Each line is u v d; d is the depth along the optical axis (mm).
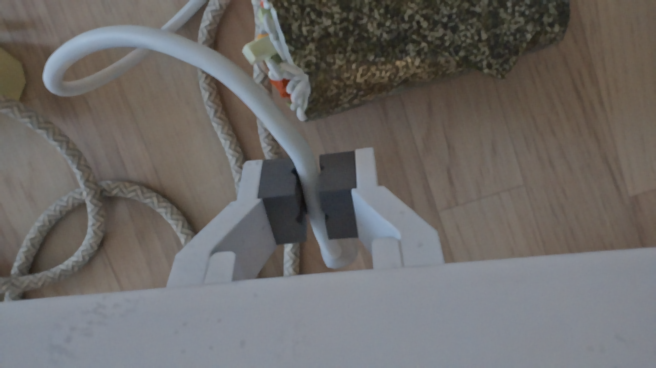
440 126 235
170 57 240
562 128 231
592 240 238
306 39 173
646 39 222
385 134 238
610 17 222
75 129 249
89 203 240
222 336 83
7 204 259
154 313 88
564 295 79
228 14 234
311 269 252
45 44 243
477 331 77
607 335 73
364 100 198
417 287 84
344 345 78
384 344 77
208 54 118
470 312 79
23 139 252
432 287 83
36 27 242
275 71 173
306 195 130
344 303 84
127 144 248
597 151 231
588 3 221
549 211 238
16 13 242
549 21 198
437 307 81
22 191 257
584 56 225
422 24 184
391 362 75
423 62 189
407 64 187
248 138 243
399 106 235
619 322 74
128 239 257
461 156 237
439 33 186
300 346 79
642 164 231
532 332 75
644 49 223
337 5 175
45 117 249
